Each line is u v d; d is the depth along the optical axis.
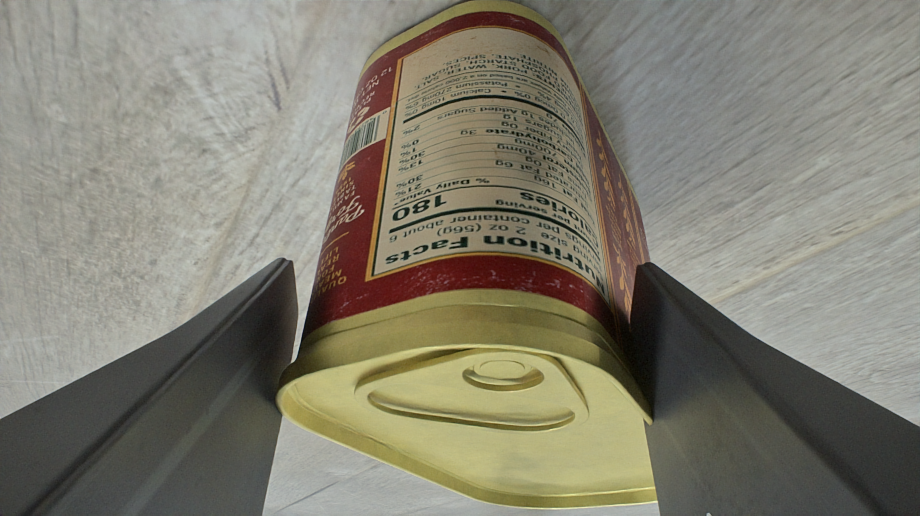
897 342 0.236
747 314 0.222
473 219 0.081
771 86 0.132
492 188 0.084
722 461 0.066
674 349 0.079
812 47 0.123
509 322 0.069
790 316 0.222
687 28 0.121
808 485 0.051
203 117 0.148
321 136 0.152
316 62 0.132
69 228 0.194
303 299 0.228
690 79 0.131
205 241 0.197
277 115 0.147
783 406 0.056
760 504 0.058
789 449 0.053
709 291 0.209
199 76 0.137
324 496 0.566
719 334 0.070
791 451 0.053
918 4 0.114
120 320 0.252
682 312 0.077
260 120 0.148
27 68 0.138
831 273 0.195
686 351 0.075
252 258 0.204
